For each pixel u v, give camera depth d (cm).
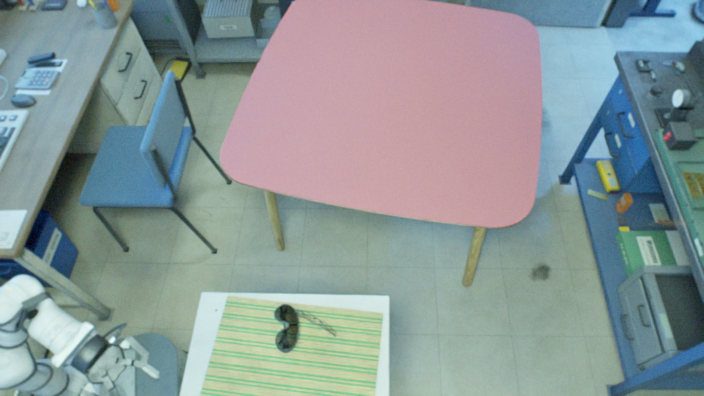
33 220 165.4
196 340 142.7
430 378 204.0
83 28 219.5
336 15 220.8
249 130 183.9
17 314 89.5
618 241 216.1
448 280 228.2
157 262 236.3
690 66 183.7
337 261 234.7
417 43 209.1
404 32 213.3
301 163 174.8
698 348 143.6
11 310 89.1
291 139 181.1
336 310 146.5
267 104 191.1
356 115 186.9
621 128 185.2
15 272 210.0
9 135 182.4
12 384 109.0
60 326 91.1
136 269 234.4
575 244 237.0
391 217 247.6
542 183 257.1
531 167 171.8
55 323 91.0
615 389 194.6
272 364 138.1
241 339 142.2
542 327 214.9
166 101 185.9
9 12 228.1
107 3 213.0
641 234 213.2
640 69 181.4
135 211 252.7
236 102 294.1
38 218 217.5
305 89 195.2
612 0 315.0
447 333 214.4
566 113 284.0
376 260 234.6
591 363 205.7
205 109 291.5
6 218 163.8
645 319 180.5
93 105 225.5
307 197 166.8
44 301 92.8
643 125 169.4
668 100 174.1
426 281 228.1
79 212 253.1
